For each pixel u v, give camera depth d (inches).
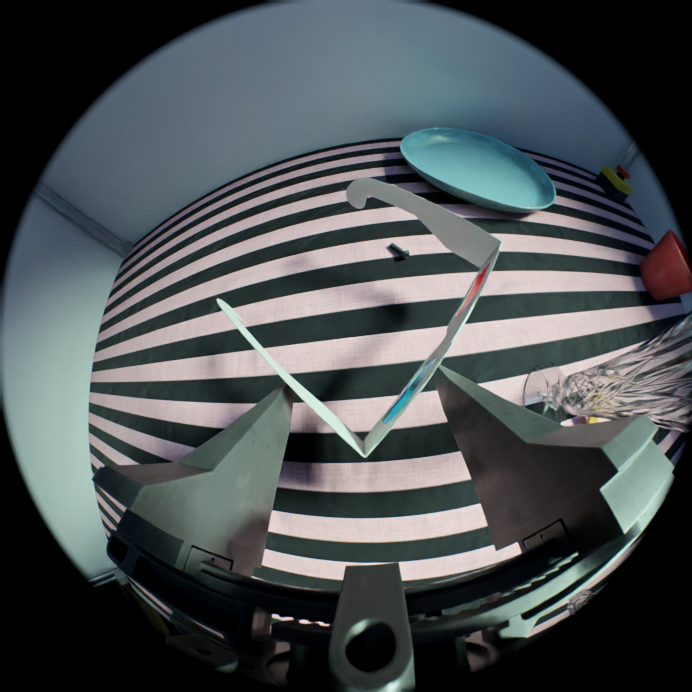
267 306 7.98
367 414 6.27
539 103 4.42
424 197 8.25
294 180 10.39
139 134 5.24
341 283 7.64
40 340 5.38
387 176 9.09
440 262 7.18
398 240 7.75
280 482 6.09
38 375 4.95
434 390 6.09
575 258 6.06
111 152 4.96
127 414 8.34
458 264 7.03
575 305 5.63
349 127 9.67
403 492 5.39
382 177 9.12
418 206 4.48
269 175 11.29
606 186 6.01
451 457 5.43
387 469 5.69
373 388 6.45
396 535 4.97
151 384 8.37
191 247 10.66
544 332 5.74
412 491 5.35
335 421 3.59
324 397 6.64
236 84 5.20
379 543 4.96
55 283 6.63
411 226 7.85
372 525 5.21
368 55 4.54
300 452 6.28
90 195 6.69
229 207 11.01
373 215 8.36
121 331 10.58
